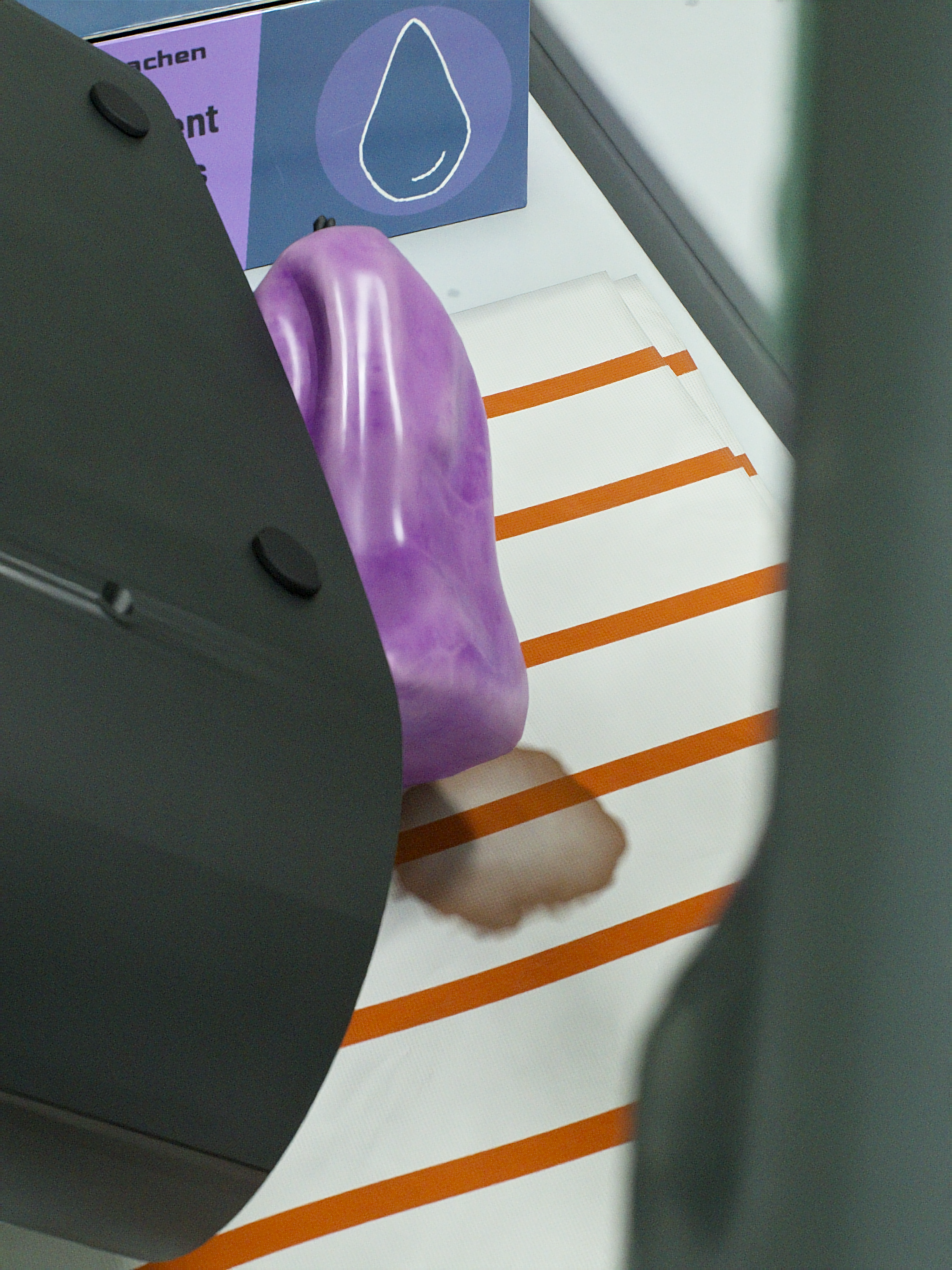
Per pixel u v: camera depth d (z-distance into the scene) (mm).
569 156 1020
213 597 619
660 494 890
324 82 943
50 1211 619
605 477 896
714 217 996
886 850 122
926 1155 122
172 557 619
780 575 130
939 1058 121
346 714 628
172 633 602
